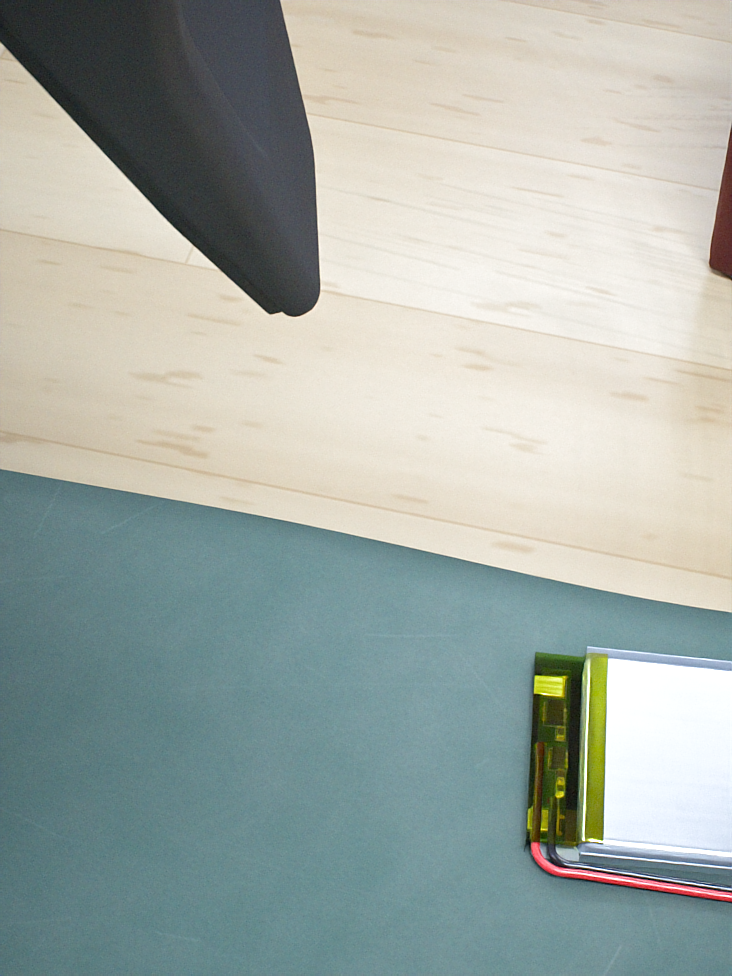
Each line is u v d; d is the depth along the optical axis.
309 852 0.304
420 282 0.382
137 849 0.302
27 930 0.293
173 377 0.363
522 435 0.360
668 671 0.323
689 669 0.323
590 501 0.352
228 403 0.360
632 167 0.406
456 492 0.351
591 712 0.317
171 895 0.298
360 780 0.311
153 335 0.369
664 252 0.391
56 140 0.400
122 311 0.373
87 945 0.292
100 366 0.364
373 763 0.313
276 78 0.141
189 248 0.384
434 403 0.363
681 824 0.306
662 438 0.362
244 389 0.363
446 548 0.343
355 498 0.349
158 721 0.315
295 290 0.142
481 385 0.367
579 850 0.305
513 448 0.358
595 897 0.301
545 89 0.419
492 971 0.293
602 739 0.314
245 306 0.375
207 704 0.318
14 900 0.296
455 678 0.323
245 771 0.311
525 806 0.310
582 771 0.311
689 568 0.344
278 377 0.365
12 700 0.316
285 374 0.366
